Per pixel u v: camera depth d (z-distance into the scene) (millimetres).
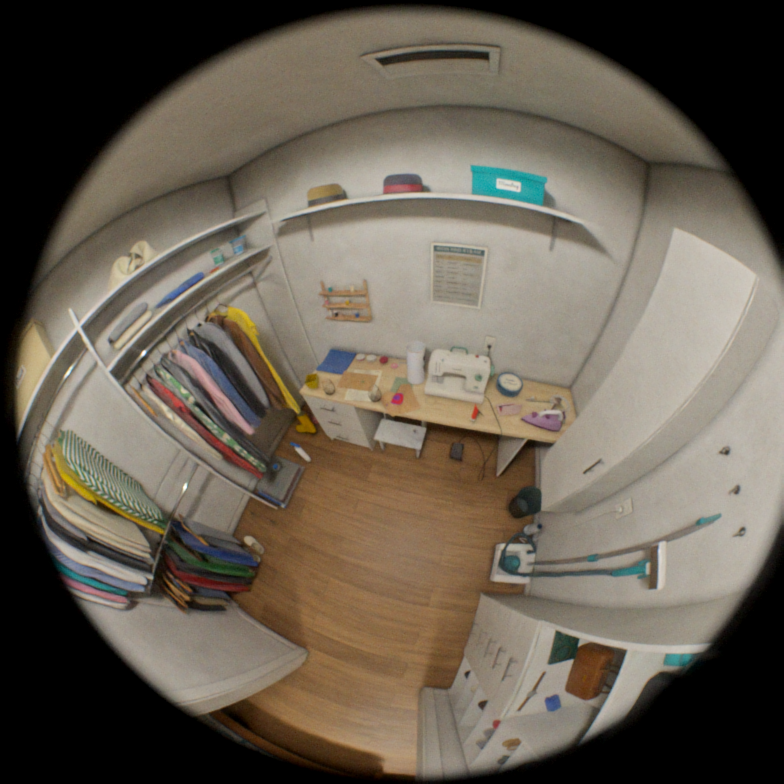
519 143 493
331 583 1259
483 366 1232
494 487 1762
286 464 1850
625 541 519
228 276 1169
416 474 1891
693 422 308
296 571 1295
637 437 477
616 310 892
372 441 2003
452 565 1359
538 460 1812
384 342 1659
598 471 656
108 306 360
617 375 638
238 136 313
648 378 456
